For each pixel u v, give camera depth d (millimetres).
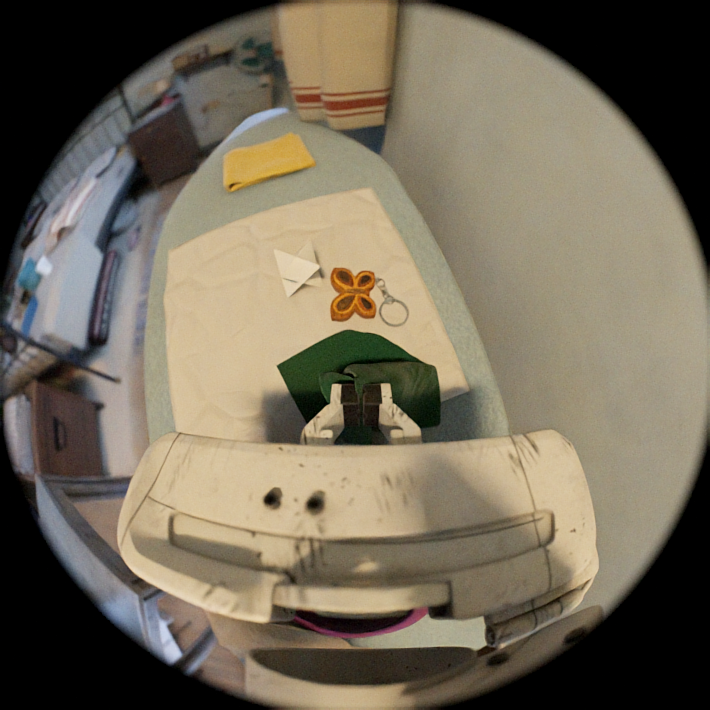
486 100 168
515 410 320
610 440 157
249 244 295
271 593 55
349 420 141
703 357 53
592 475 179
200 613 729
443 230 390
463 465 93
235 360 252
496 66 118
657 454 97
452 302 276
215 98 1174
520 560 59
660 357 98
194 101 1105
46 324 558
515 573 55
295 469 94
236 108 1359
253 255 290
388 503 83
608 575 110
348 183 331
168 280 280
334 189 327
